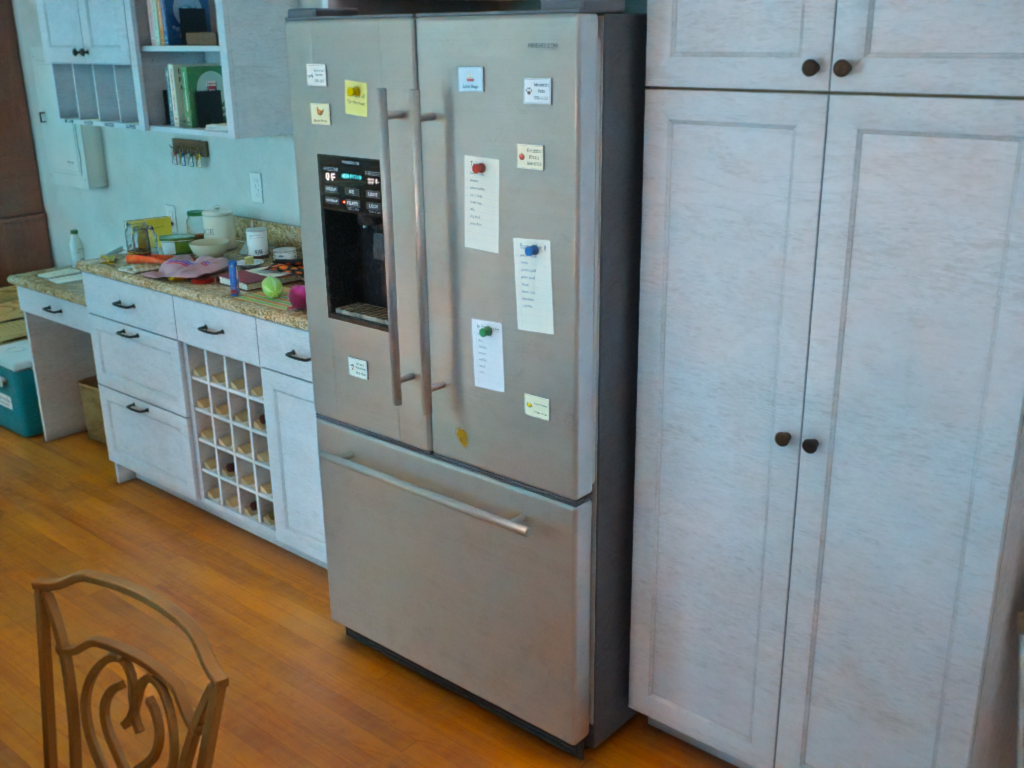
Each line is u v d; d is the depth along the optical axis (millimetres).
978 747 2076
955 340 1850
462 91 2204
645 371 2309
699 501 2309
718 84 2020
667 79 2090
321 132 2536
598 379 2264
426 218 2371
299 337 3124
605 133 2100
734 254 2097
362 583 2900
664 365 2279
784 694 2281
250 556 3606
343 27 2393
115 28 3934
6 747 2650
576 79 2008
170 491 4103
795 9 1890
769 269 2055
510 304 2267
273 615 3237
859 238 1919
